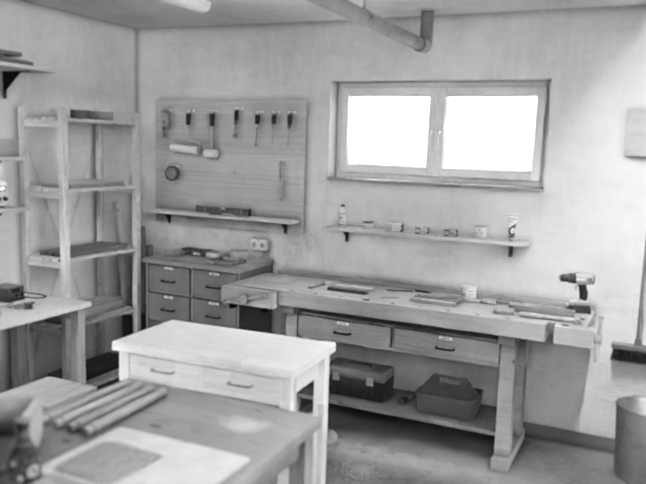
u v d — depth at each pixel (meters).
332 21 4.716
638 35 3.973
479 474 3.913
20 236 4.577
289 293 4.308
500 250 4.420
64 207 4.390
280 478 2.771
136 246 5.027
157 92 5.364
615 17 4.011
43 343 4.828
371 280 4.759
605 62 4.057
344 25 4.684
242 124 5.043
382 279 4.770
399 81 4.661
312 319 4.399
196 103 5.184
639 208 4.066
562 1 3.905
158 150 5.371
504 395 3.947
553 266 4.298
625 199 4.091
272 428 2.264
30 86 4.547
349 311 4.154
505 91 4.397
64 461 1.972
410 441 4.316
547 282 4.323
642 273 4.000
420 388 4.351
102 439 2.138
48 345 4.869
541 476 3.918
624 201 4.094
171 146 5.233
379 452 4.145
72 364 4.341
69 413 2.254
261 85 4.990
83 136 4.989
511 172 4.436
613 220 4.130
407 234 4.512
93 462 1.970
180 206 5.344
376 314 4.084
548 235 4.290
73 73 4.859
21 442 1.834
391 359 4.807
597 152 4.125
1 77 4.350
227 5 4.312
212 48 5.122
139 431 2.203
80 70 4.913
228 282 4.747
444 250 4.569
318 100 4.821
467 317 3.862
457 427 4.093
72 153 4.911
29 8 4.492
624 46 4.008
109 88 5.177
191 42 5.190
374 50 4.617
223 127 5.111
